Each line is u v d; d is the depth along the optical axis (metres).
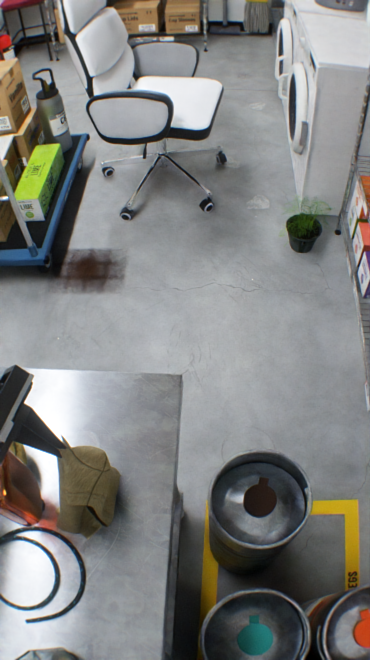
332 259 2.188
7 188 1.684
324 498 1.622
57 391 0.878
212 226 2.319
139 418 0.846
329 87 1.725
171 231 2.312
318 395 1.836
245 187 2.464
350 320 2.009
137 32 3.339
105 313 2.076
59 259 2.253
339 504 1.605
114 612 0.668
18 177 2.290
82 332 2.030
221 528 1.029
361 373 1.875
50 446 0.535
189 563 1.526
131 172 2.567
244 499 1.084
